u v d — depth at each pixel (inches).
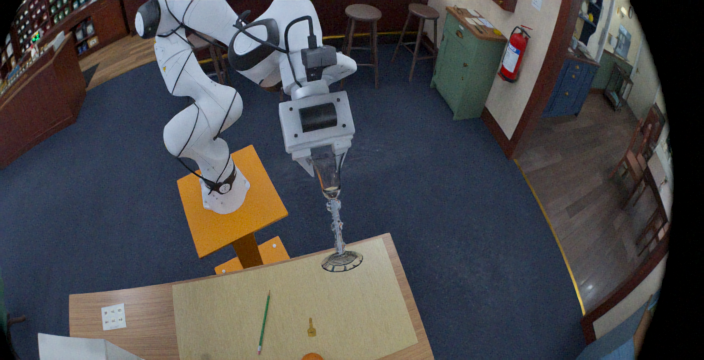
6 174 85.04
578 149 100.40
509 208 82.31
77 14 113.09
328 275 34.06
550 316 62.04
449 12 85.82
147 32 24.72
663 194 50.39
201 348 28.49
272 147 92.69
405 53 125.77
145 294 31.31
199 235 39.55
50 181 83.55
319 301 32.36
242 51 19.98
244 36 19.91
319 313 31.60
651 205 83.23
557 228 78.02
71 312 27.68
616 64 110.59
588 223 78.66
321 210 81.07
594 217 80.05
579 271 68.65
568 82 91.07
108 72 124.03
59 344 17.54
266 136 95.19
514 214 81.11
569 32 53.47
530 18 64.88
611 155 101.64
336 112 19.66
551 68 63.34
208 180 35.70
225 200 40.17
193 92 31.15
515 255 73.53
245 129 96.85
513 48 70.98
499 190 85.99
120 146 93.20
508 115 89.03
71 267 65.71
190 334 29.23
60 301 58.55
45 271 62.59
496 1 71.83
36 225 71.57
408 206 82.27
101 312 28.87
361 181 86.47
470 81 89.65
